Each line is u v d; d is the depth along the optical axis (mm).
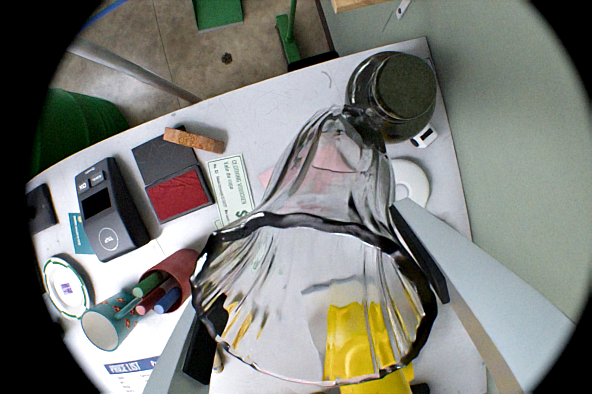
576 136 196
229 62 1260
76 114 955
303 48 1253
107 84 1265
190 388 62
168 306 326
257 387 493
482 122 334
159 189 419
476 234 432
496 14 240
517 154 285
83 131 981
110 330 427
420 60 263
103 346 390
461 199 437
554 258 261
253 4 1216
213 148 401
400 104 270
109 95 1275
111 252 397
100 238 393
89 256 450
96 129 1061
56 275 452
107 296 463
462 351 484
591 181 190
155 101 1284
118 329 380
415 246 64
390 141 323
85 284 460
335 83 408
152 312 467
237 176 428
